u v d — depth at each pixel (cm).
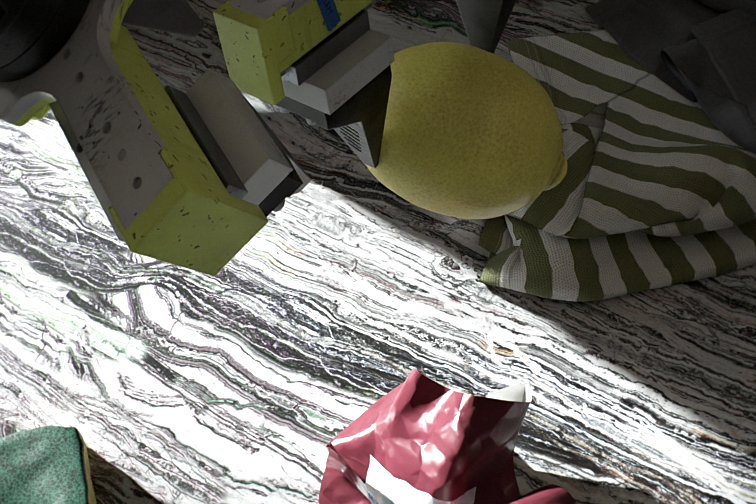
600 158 63.4
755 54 70.2
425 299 61.8
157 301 61.2
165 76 70.2
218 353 59.6
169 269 62.4
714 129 67.9
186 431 57.1
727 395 59.0
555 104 69.4
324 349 59.9
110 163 25.6
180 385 58.5
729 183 62.4
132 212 24.9
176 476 55.7
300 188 35.2
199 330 60.3
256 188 27.9
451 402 52.7
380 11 73.8
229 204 25.5
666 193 61.6
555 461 56.7
